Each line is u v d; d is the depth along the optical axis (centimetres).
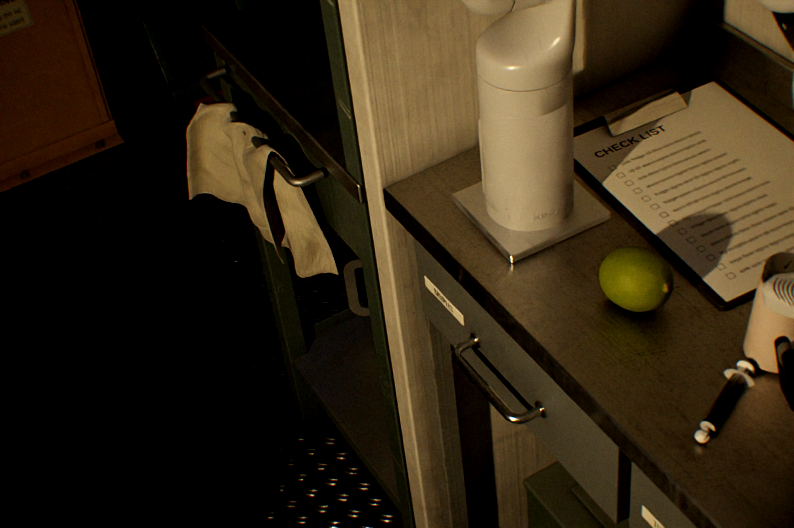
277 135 165.8
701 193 130.9
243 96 172.4
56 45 284.1
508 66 115.8
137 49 304.6
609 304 120.8
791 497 102.3
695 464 105.7
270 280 200.9
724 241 125.1
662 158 135.8
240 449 227.2
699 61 149.4
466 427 171.0
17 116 288.7
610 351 116.2
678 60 150.0
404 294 149.9
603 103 145.1
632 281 115.7
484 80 118.8
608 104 144.9
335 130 151.6
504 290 123.7
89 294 262.7
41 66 285.0
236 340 248.1
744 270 121.7
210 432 231.0
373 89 130.2
